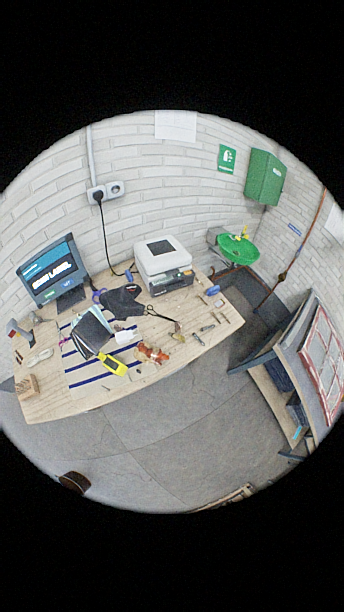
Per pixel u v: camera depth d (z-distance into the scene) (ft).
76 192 1.073
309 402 1.238
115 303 1.952
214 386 4.173
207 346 1.738
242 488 1.338
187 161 1.300
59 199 0.997
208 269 4.244
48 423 2.906
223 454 2.776
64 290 1.720
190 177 1.612
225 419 3.542
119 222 1.834
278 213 2.610
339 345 1.565
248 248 2.787
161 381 4.288
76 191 1.060
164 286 1.931
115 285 2.202
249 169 1.552
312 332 1.829
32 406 1.101
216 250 3.673
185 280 2.016
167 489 1.919
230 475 2.093
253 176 1.631
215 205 2.345
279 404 2.979
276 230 3.064
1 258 0.862
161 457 2.858
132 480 2.137
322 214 1.197
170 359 1.660
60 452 2.250
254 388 4.012
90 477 1.848
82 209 1.340
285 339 1.847
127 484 1.968
